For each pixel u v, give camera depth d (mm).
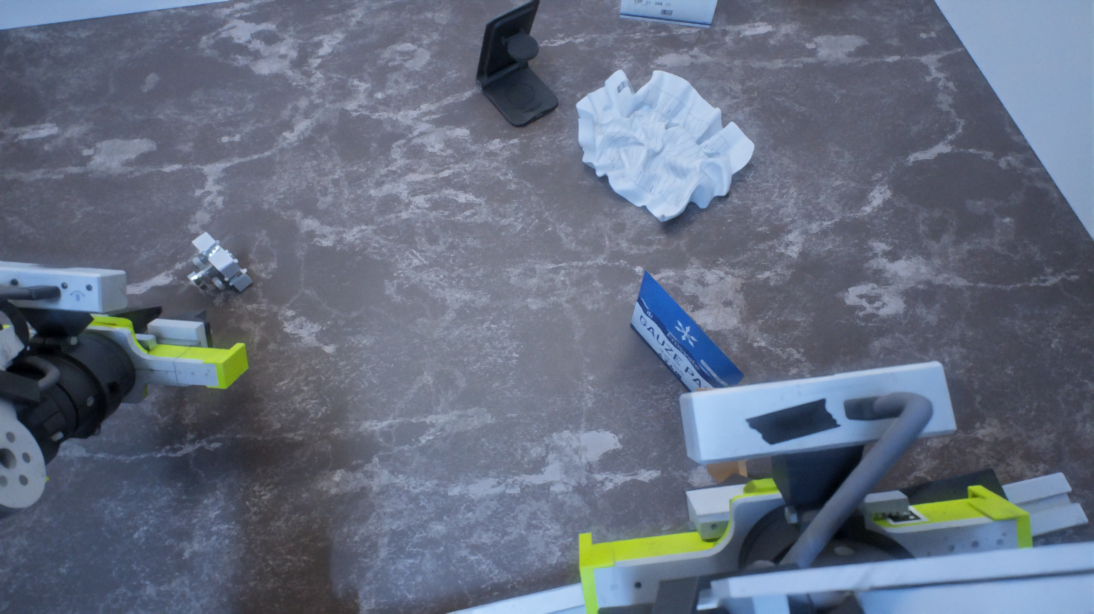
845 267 634
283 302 609
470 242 641
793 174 684
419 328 599
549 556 514
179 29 765
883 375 220
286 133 698
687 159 649
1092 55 618
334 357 585
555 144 697
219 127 701
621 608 191
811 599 192
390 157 686
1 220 645
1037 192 678
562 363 586
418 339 594
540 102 715
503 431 558
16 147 685
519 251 637
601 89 698
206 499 529
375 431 556
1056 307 618
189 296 610
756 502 260
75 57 743
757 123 714
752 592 137
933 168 690
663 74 704
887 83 743
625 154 688
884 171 687
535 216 656
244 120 706
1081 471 549
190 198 659
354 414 562
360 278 622
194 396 568
